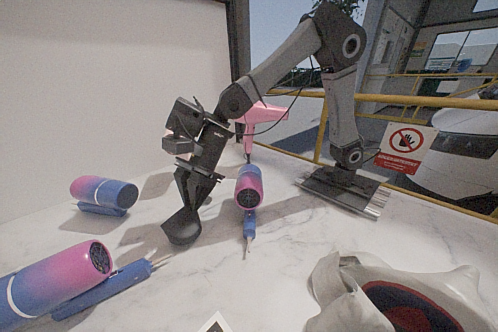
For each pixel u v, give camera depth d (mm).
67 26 440
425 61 6479
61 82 465
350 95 386
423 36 6245
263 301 300
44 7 407
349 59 336
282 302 298
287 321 275
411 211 478
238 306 295
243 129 2165
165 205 528
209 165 373
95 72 503
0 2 368
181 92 689
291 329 266
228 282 329
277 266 353
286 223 453
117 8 489
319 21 294
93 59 491
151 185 627
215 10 670
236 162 770
